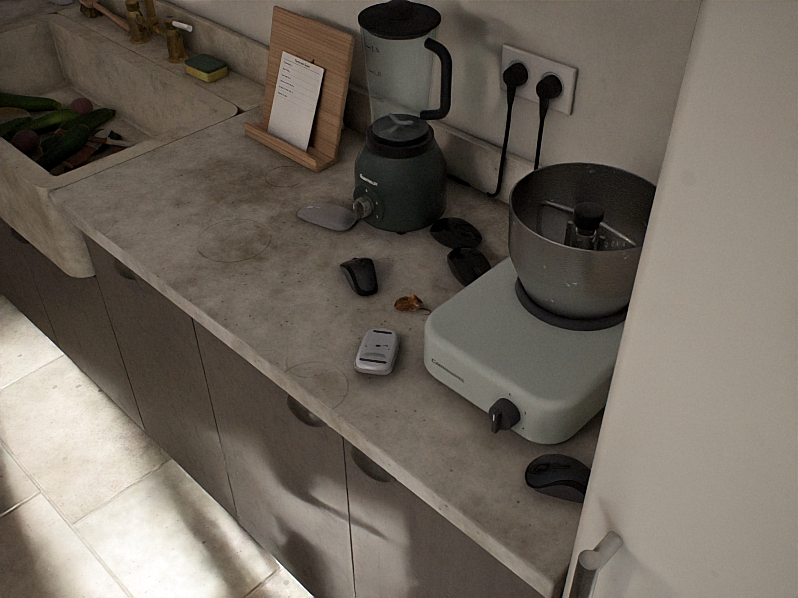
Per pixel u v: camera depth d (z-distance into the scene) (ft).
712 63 1.634
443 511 3.427
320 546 5.119
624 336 2.169
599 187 3.952
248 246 4.767
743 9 1.542
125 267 5.059
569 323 3.716
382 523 4.265
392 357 3.922
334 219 4.862
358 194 4.802
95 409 7.770
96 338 6.582
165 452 7.357
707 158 1.740
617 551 2.637
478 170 5.144
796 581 2.141
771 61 1.550
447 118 5.226
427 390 3.855
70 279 6.301
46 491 7.038
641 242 3.893
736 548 2.241
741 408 1.996
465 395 3.727
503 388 3.493
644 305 2.060
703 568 2.377
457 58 4.920
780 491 2.034
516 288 3.940
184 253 4.717
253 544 6.615
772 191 1.671
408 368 3.971
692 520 2.313
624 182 3.872
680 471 2.253
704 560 2.358
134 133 7.158
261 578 6.379
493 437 3.629
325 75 5.320
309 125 5.440
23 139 6.736
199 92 6.361
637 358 2.165
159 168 5.464
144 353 5.847
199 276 4.548
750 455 2.047
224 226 4.929
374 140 4.629
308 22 5.308
